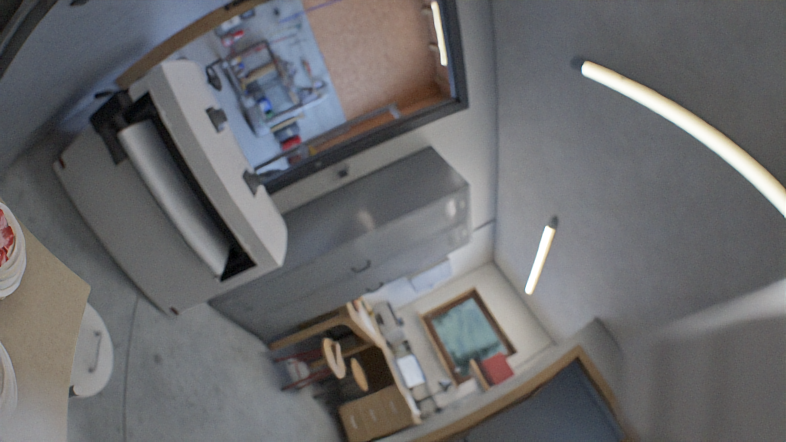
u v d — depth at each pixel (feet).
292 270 4.975
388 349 8.972
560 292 7.099
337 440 6.453
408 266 6.324
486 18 4.824
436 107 5.949
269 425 4.348
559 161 5.191
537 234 7.248
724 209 1.994
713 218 2.202
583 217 5.121
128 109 2.103
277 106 18.449
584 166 4.541
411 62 20.479
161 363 2.812
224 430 3.180
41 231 1.526
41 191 1.615
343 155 5.716
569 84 3.986
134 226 2.746
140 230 2.802
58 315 0.336
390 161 6.326
